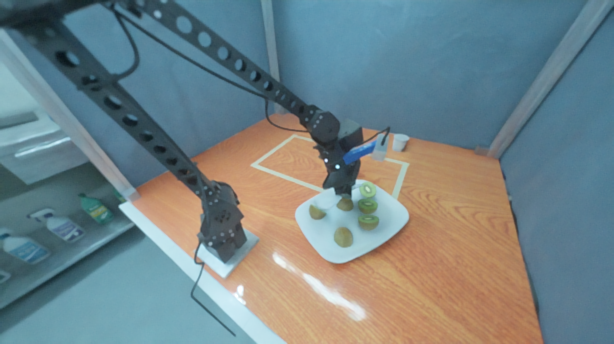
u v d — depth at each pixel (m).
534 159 0.571
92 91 0.238
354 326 0.383
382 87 0.913
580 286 0.333
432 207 0.608
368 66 0.902
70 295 1.163
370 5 0.775
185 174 0.381
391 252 0.499
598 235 0.333
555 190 0.460
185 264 0.508
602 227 0.332
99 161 0.620
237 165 0.854
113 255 1.359
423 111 0.874
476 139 0.822
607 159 0.363
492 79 0.703
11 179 1.195
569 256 0.369
